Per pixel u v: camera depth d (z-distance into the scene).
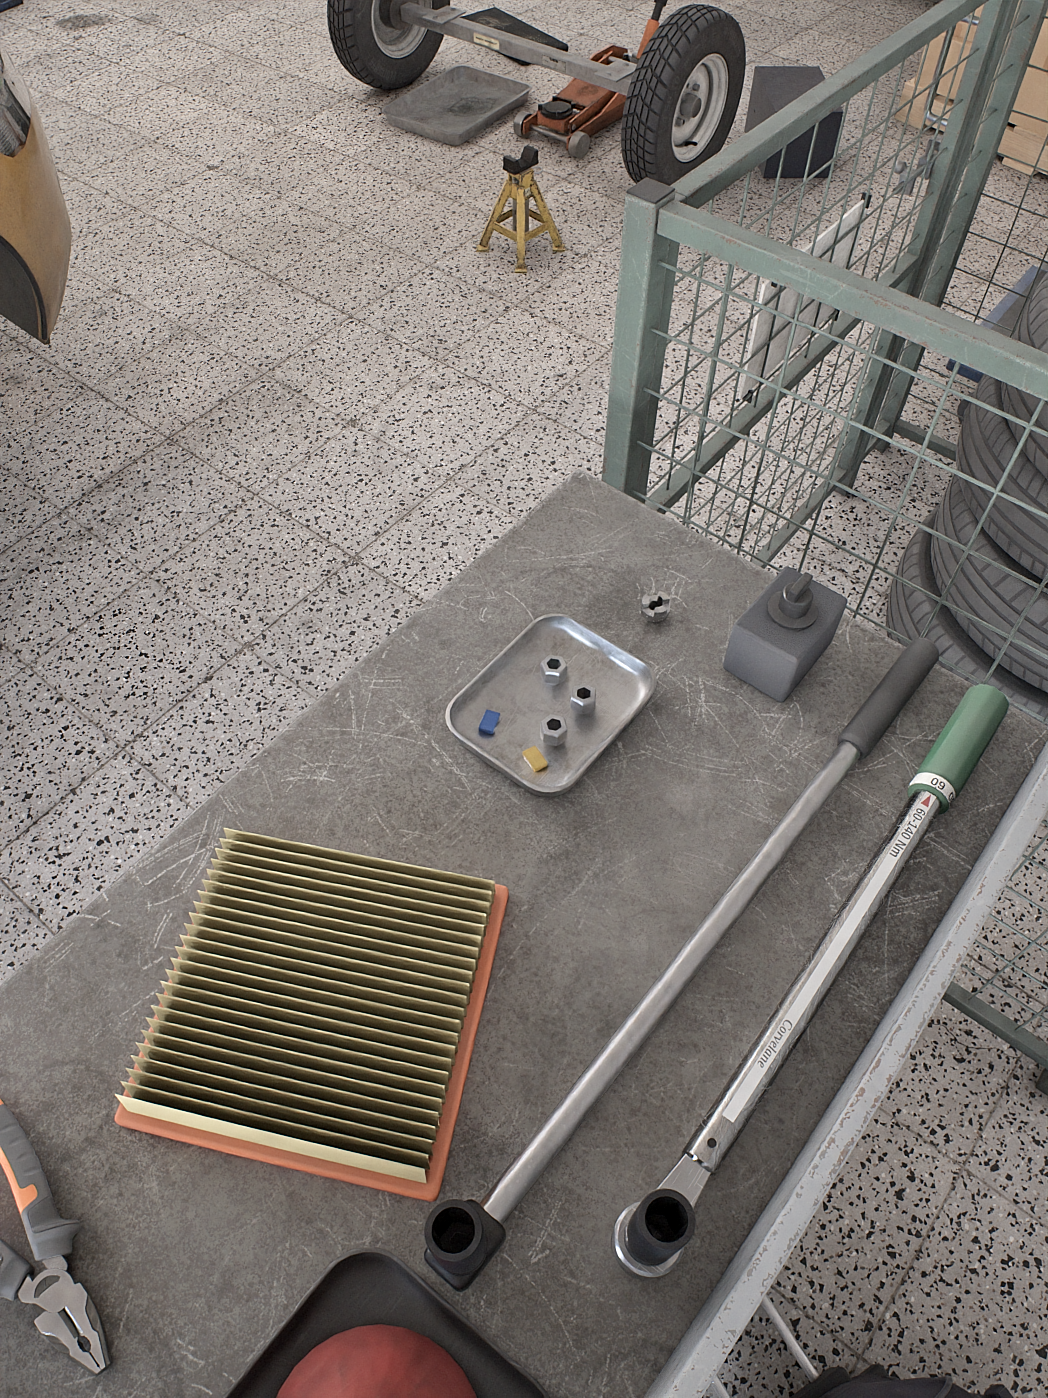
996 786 0.771
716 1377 1.223
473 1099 0.640
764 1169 0.615
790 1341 1.244
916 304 0.822
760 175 2.972
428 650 0.848
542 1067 0.652
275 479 2.211
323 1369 0.525
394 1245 0.591
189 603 2.006
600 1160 0.619
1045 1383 1.243
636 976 0.687
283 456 2.253
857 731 0.769
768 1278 0.502
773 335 1.375
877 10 3.730
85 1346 0.558
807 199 2.893
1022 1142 1.417
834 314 1.520
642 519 0.936
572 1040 0.662
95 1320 0.558
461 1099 0.640
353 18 2.984
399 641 0.854
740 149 1.003
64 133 3.168
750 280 2.648
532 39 3.473
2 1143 0.599
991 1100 1.452
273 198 2.902
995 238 2.783
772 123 1.037
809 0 3.777
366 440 2.282
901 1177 1.393
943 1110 1.445
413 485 2.197
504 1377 0.547
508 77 3.260
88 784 1.767
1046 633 1.537
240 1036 0.640
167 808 1.739
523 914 0.713
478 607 0.875
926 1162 1.404
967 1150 1.413
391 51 3.185
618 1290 0.577
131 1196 0.606
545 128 3.142
